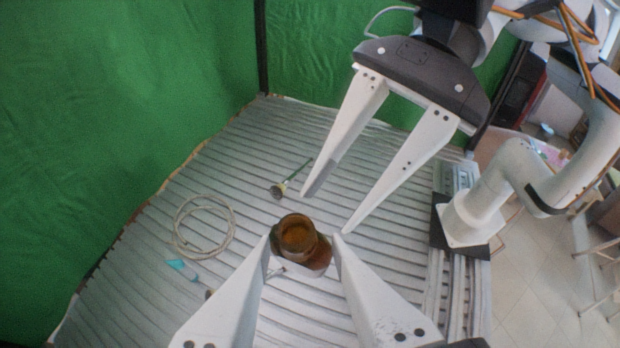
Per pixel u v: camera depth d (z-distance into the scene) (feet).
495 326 3.159
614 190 3.995
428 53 0.541
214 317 0.244
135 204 1.633
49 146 0.769
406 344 0.213
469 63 0.542
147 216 1.662
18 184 0.552
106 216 1.311
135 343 0.914
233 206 1.846
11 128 0.472
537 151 5.097
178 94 1.828
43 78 0.626
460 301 1.338
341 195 2.086
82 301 0.947
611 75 0.527
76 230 1.024
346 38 2.394
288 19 2.420
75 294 2.383
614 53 5.280
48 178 0.777
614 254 4.041
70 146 0.937
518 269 4.027
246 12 2.224
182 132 2.011
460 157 2.645
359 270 0.397
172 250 1.505
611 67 5.671
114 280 1.167
